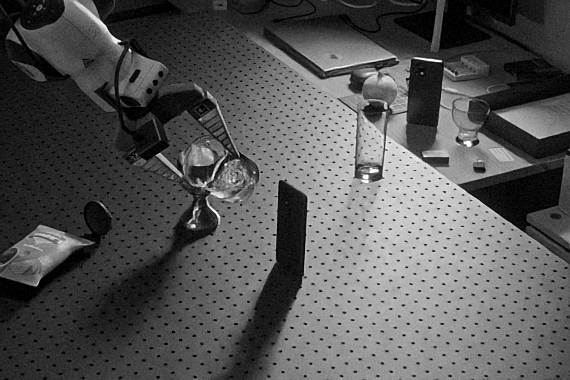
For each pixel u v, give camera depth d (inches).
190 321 94.43
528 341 94.05
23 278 96.12
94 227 104.10
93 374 88.90
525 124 134.34
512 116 135.78
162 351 91.32
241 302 96.69
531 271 101.81
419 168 115.10
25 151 114.84
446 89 140.80
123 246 102.51
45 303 95.66
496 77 144.61
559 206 128.84
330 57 145.25
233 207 108.19
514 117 135.60
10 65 129.46
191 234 104.39
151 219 106.08
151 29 138.42
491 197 154.85
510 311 97.12
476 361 91.79
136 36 136.72
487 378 90.22
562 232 125.59
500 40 153.27
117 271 99.53
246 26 153.90
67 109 121.98
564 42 148.87
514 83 142.48
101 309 95.28
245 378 89.12
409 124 134.20
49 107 122.17
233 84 127.99
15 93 124.32
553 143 129.07
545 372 91.08
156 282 98.47
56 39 78.18
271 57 133.70
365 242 104.41
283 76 129.99
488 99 136.45
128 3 168.64
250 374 89.51
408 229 106.35
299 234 98.19
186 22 140.39
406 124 134.17
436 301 97.81
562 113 136.80
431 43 151.82
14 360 89.90
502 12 145.64
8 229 103.98
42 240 99.00
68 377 88.54
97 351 91.06
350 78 141.52
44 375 88.63
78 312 94.86
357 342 93.08
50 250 98.24
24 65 81.52
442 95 140.26
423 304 97.41
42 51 79.24
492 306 97.57
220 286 98.35
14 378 88.26
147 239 103.51
